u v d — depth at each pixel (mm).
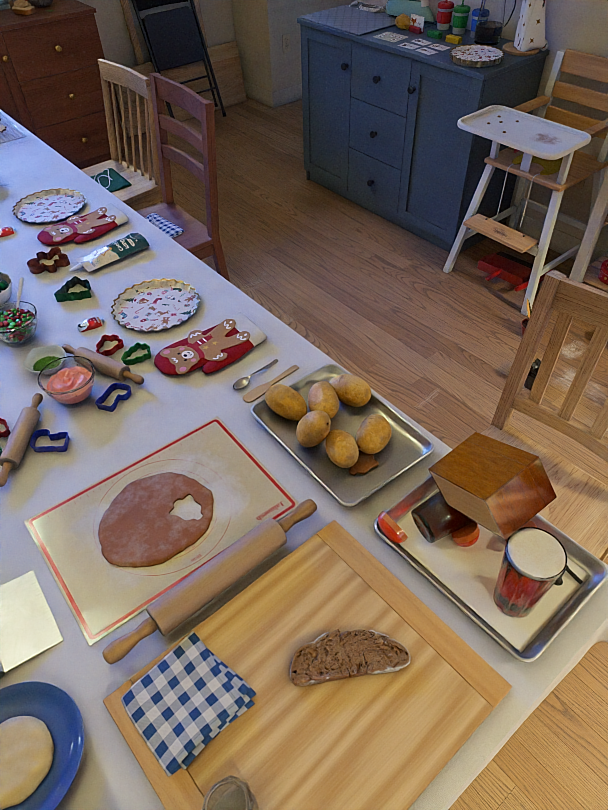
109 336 1456
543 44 2575
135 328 1501
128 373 1347
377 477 1160
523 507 883
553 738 1523
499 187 3000
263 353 1425
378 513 1104
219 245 2416
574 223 2831
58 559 1051
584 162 2537
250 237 3252
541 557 863
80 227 1823
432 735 830
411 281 2931
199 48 4217
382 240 3201
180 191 3642
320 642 906
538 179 2446
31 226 1867
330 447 1139
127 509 1114
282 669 895
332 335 2655
